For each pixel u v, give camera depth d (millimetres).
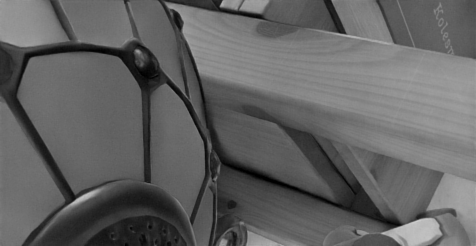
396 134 318
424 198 608
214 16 405
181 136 206
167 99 203
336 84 342
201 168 218
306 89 349
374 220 602
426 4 445
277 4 401
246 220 660
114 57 188
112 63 187
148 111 191
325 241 191
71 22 183
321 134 363
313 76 351
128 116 185
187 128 211
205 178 220
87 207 165
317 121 350
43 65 171
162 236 179
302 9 419
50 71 172
